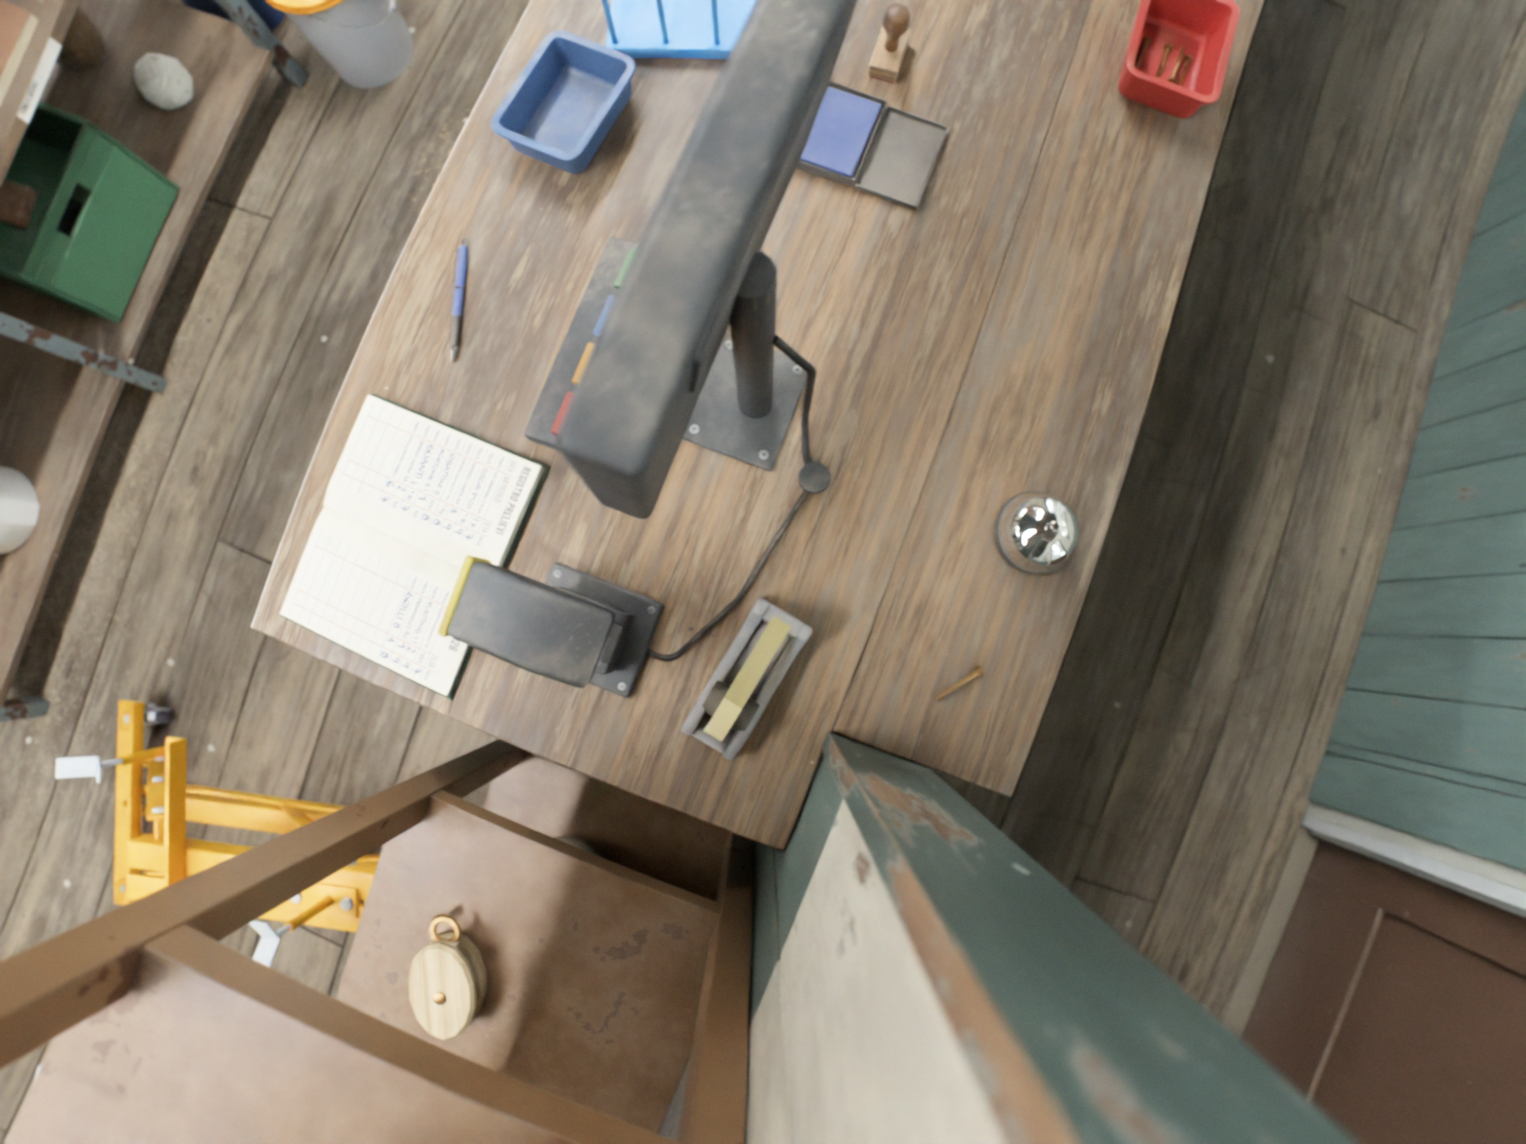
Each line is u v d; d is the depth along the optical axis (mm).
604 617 593
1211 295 1710
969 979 221
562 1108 389
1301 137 1728
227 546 1680
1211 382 1701
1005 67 782
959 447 764
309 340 1700
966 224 774
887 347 768
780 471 763
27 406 1551
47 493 1543
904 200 771
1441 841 1276
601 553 759
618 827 1115
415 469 746
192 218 1579
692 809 750
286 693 1667
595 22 783
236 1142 365
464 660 752
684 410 432
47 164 1566
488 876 766
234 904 449
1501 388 1489
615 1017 761
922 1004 263
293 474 1687
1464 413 1566
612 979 762
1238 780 1665
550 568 759
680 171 321
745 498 762
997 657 756
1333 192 1723
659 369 320
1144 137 779
